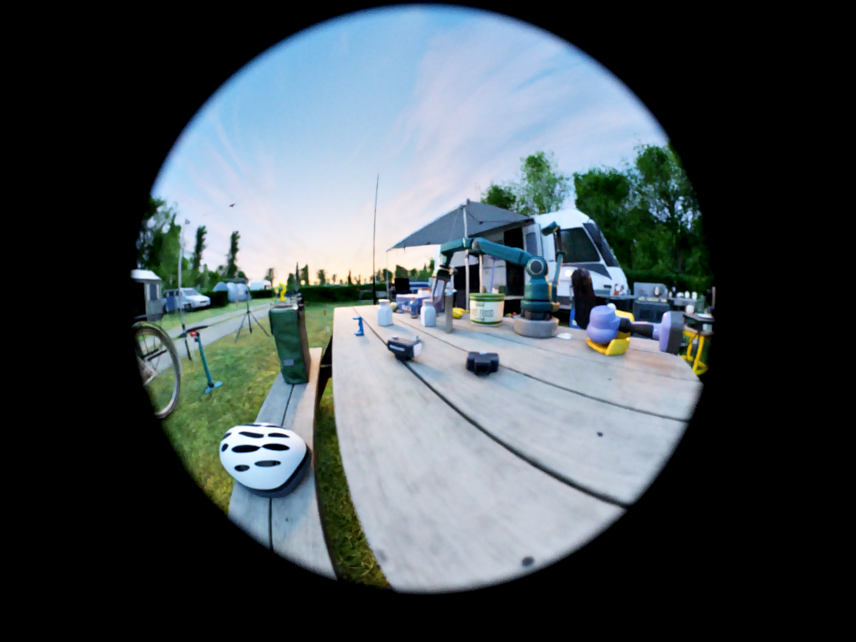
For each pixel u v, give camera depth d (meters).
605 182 4.996
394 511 0.052
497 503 0.052
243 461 0.097
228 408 0.525
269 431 0.204
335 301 8.515
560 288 2.939
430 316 0.606
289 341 0.573
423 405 0.184
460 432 0.135
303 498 0.128
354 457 0.098
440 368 0.286
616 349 0.199
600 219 6.097
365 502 0.056
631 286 2.914
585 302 1.129
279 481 0.124
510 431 0.124
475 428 0.139
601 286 2.098
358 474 0.081
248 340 1.937
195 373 0.573
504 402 0.174
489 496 0.059
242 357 1.336
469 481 0.077
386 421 0.153
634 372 0.121
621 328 0.194
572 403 0.133
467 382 0.234
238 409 0.575
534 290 0.424
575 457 0.063
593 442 0.067
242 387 0.827
